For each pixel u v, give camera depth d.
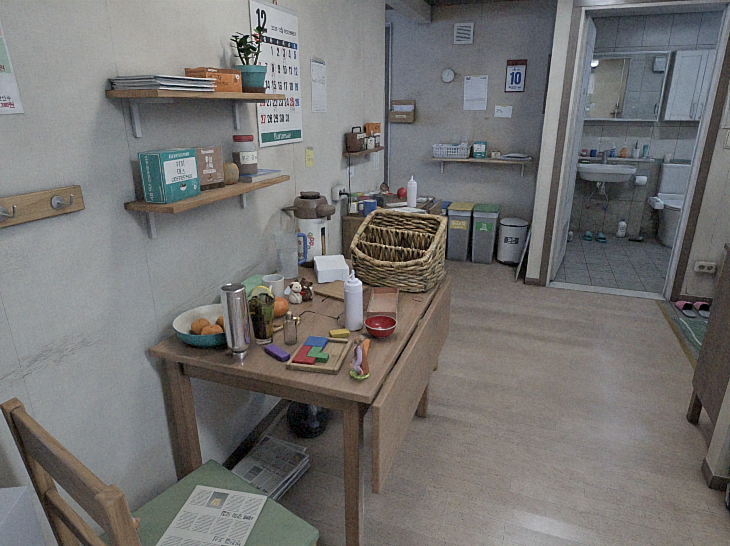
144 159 1.242
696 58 4.619
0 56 0.950
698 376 2.123
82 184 1.159
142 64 1.289
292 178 2.153
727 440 1.741
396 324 1.539
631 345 2.904
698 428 2.153
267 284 1.658
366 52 2.838
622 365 2.680
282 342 1.423
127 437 1.387
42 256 1.083
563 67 3.335
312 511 1.719
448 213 4.362
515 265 4.364
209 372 1.387
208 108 1.563
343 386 1.199
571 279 3.998
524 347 2.884
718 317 1.982
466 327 3.146
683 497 1.773
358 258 1.862
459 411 2.282
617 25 4.907
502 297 3.637
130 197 1.302
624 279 3.996
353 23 2.607
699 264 3.386
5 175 0.987
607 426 2.170
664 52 4.708
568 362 2.714
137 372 1.397
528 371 2.623
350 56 2.619
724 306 1.936
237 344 1.297
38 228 1.067
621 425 2.177
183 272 1.537
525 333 3.061
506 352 2.826
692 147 5.009
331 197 2.588
